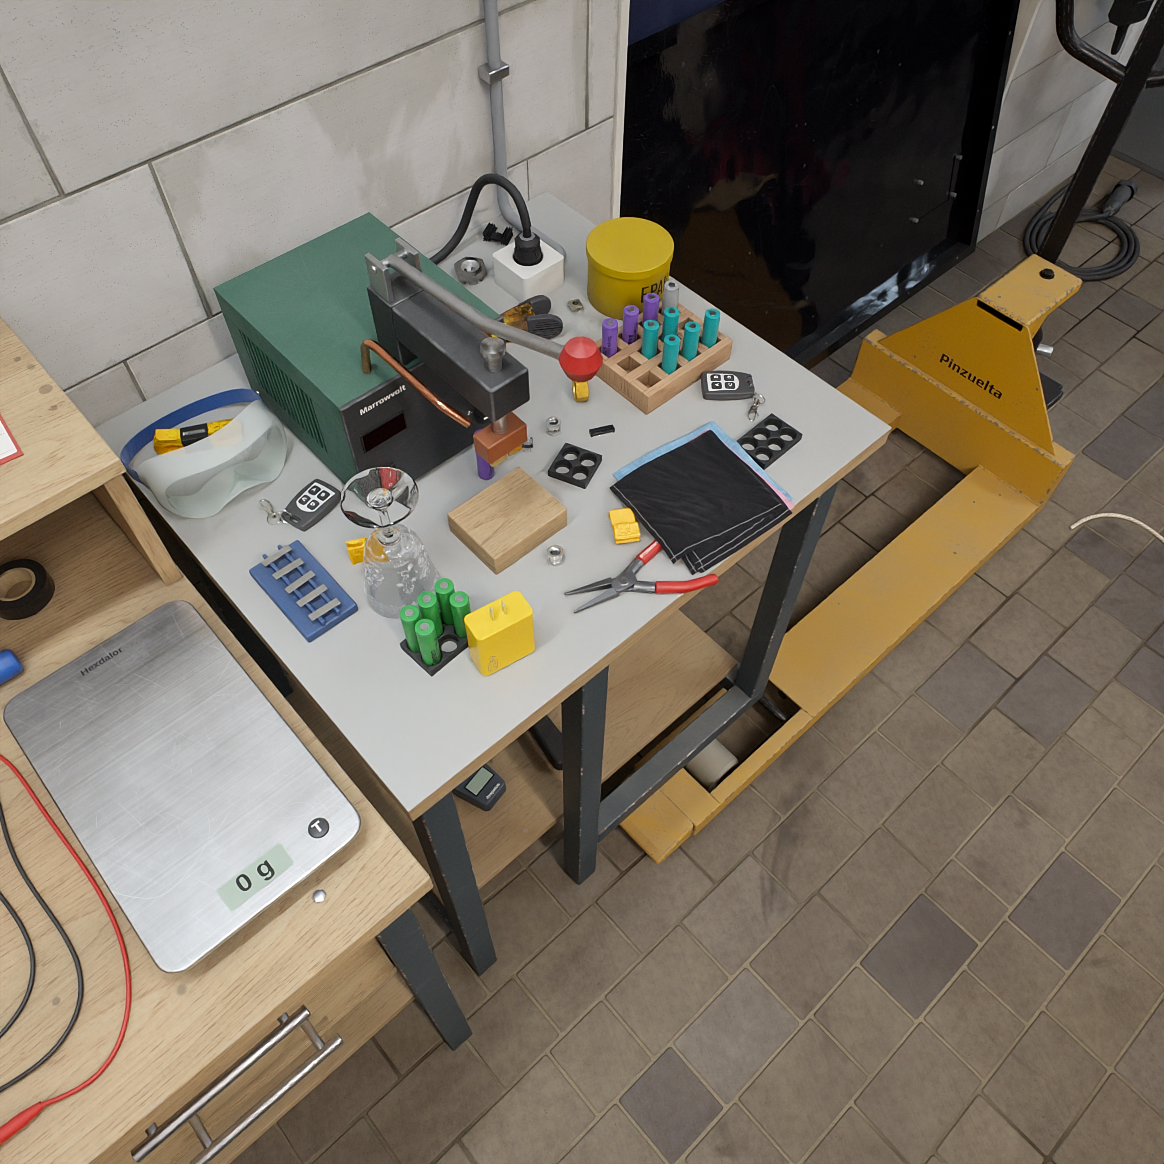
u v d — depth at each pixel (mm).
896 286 2324
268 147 1042
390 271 1028
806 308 2117
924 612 1897
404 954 1008
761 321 2028
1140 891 1675
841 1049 1531
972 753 1820
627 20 1275
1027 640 1963
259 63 978
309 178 1101
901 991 1579
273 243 1123
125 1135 715
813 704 1780
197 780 835
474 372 836
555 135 1325
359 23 1025
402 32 1066
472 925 1343
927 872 1691
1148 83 1666
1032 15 2059
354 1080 1498
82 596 978
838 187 1977
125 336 1068
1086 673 1920
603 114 1362
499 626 879
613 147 1420
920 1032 1544
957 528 2016
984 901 1663
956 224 2375
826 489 1098
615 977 1587
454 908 1240
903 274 2323
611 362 1135
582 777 1259
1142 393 2370
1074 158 2811
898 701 1880
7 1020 753
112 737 858
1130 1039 1543
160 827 811
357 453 965
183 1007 760
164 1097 724
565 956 1605
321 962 780
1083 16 2245
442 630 945
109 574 993
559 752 1541
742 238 1852
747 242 1868
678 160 1637
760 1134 1461
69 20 838
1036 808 1759
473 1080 1499
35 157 890
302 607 959
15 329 978
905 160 2091
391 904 806
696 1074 1509
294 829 811
